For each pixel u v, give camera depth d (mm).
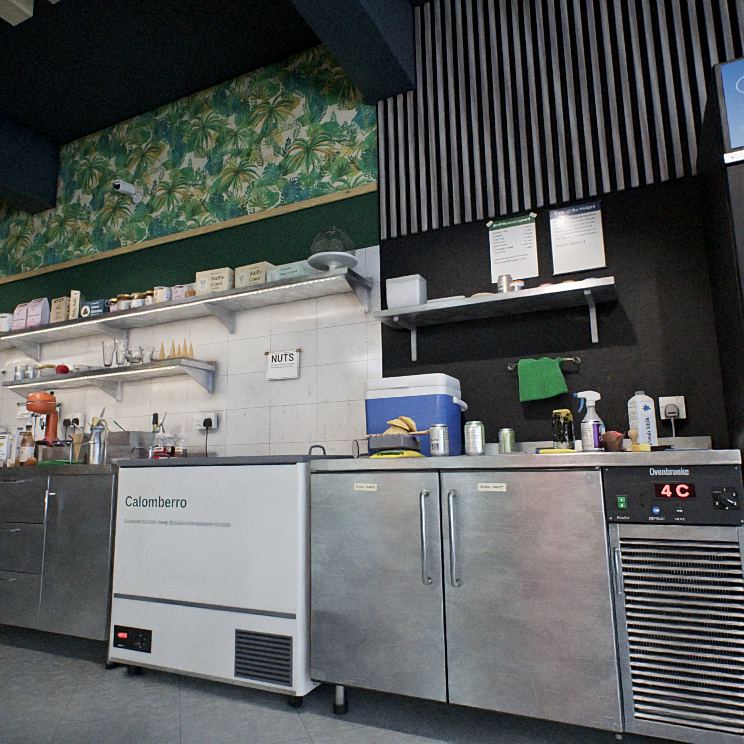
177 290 3219
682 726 1499
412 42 2923
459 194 2740
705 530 1536
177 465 2366
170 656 2248
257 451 3060
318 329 2995
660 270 2304
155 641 2292
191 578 2256
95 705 2109
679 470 1574
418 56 2931
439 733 1840
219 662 2142
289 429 2989
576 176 2485
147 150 3796
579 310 2422
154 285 3587
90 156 4059
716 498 1526
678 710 1514
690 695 1506
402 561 1875
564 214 2499
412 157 2863
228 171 3441
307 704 2083
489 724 1897
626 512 1617
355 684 1887
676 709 1517
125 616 2381
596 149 2481
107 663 2495
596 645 1591
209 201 3477
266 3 2966
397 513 1906
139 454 3218
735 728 1455
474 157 2713
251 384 3140
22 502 2800
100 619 2462
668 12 2427
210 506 2264
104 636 2440
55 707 2098
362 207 2980
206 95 3618
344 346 2911
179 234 3526
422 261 2782
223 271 3047
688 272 2258
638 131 2414
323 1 2348
